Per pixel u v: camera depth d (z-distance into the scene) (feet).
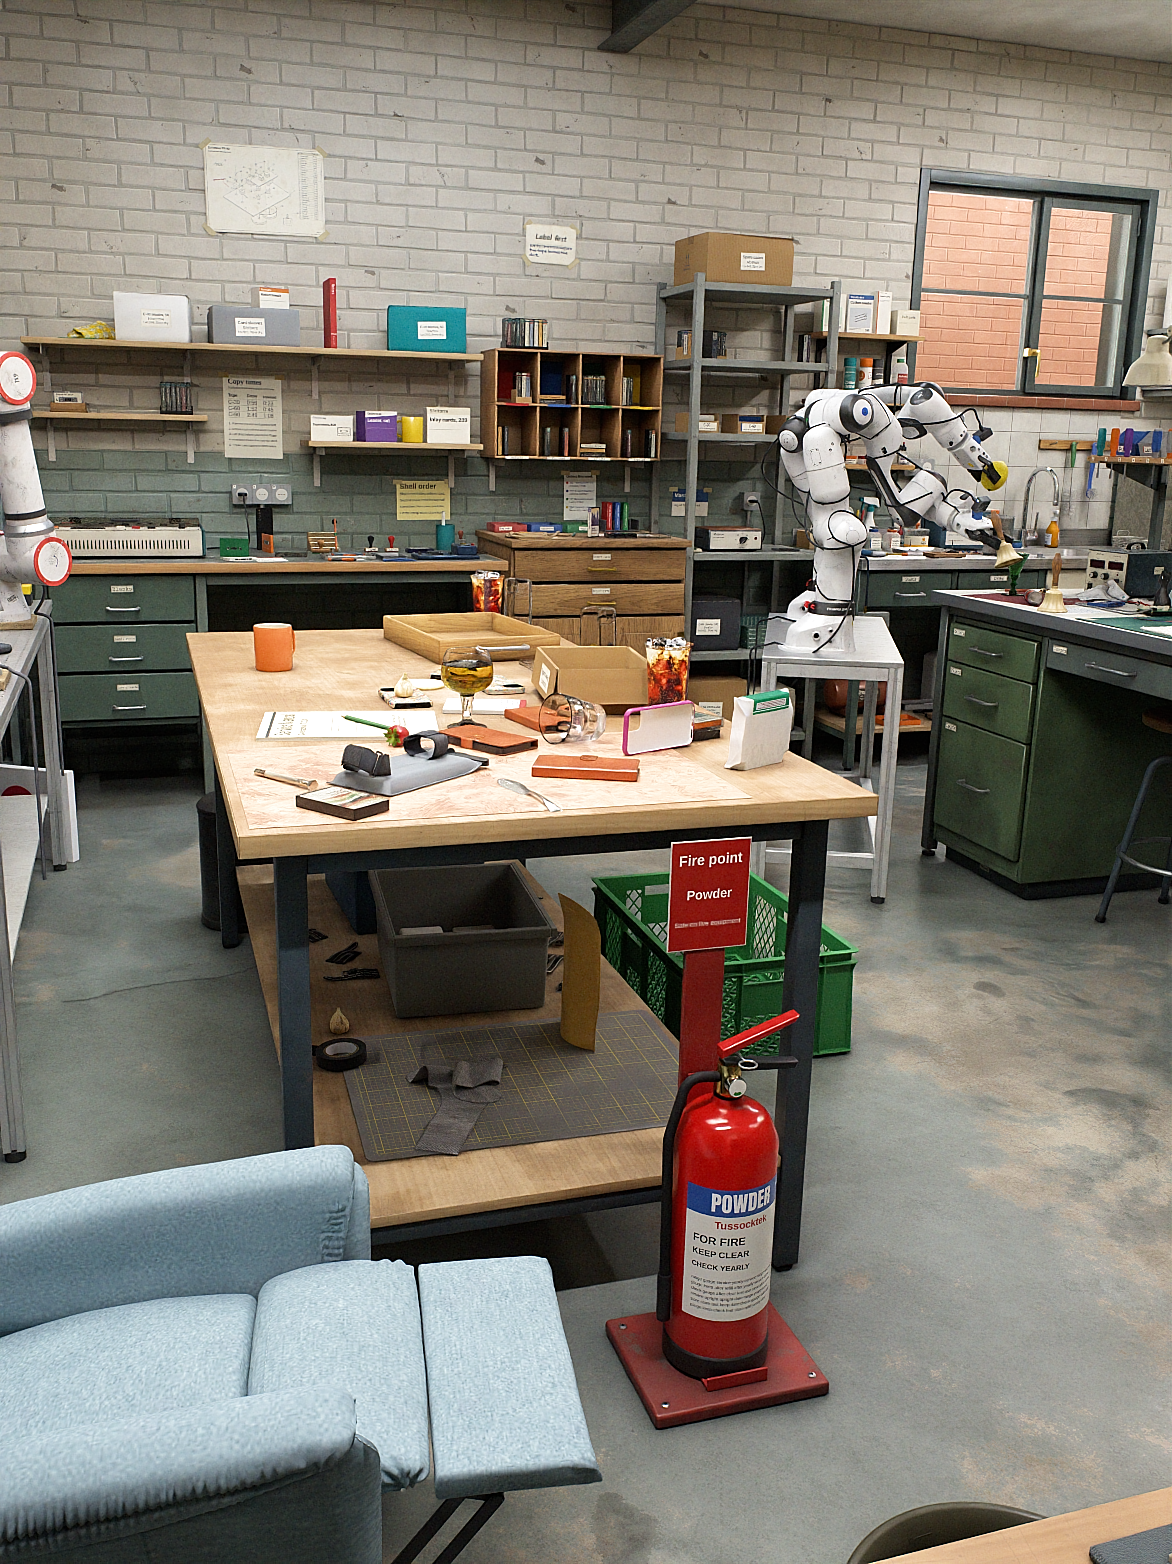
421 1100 7.507
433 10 16.215
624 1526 5.495
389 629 10.834
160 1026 9.971
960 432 13.145
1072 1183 8.134
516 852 6.180
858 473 19.318
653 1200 6.857
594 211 17.337
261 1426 3.824
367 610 17.696
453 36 16.343
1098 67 18.948
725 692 18.027
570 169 17.124
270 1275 5.175
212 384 16.465
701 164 17.607
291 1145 6.174
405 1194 6.593
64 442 16.130
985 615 13.271
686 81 17.305
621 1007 8.808
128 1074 9.223
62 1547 3.711
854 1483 5.750
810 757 18.487
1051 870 13.092
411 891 9.710
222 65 15.671
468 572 15.976
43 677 12.884
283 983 5.978
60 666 14.841
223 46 15.634
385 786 6.262
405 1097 7.537
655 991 10.764
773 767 6.981
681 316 18.003
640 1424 6.067
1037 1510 5.624
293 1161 5.185
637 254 17.635
